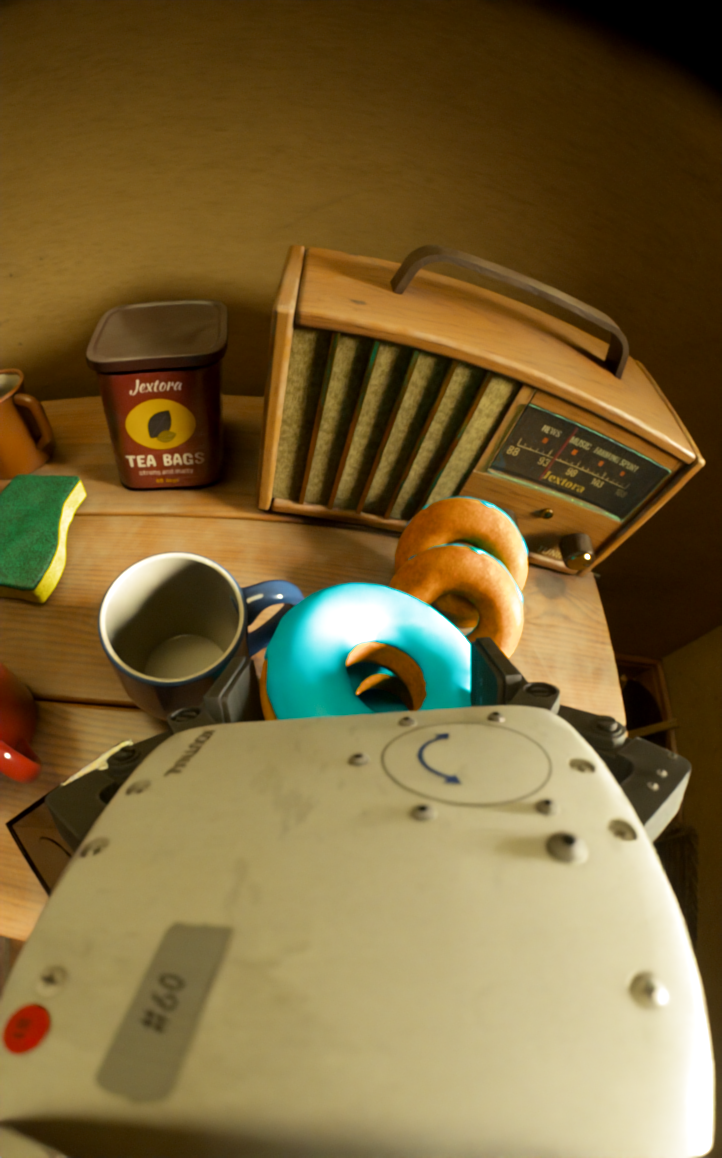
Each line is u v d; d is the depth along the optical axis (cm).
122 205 22.2
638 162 9.5
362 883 5.1
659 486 23.0
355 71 10.3
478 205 19.9
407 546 29.8
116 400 26.6
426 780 6.9
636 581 67.9
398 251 26.0
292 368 22.5
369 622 18.4
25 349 35.5
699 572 60.3
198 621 29.8
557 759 6.9
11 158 15.2
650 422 19.0
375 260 22.3
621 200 13.9
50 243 24.5
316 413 25.3
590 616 35.1
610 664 33.7
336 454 28.8
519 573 26.8
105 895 5.7
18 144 14.1
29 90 9.4
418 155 16.8
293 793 7.3
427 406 23.5
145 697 22.8
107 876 6.1
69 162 17.2
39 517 31.6
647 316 23.6
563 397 19.4
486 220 21.1
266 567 34.1
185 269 29.1
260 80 11.7
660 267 18.0
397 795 6.7
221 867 5.8
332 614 17.6
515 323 20.8
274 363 21.8
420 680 18.2
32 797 27.4
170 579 25.2
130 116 14.1
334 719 10.3
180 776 8.6
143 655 29.6
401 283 19.4
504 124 11.8
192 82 11.7
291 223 24.6
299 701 15.4
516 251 23.0
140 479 34.4
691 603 70.9
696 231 12.3
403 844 5.6
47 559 30.4
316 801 6.9
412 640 18.3
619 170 11.2
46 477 33.1
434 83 10.0
